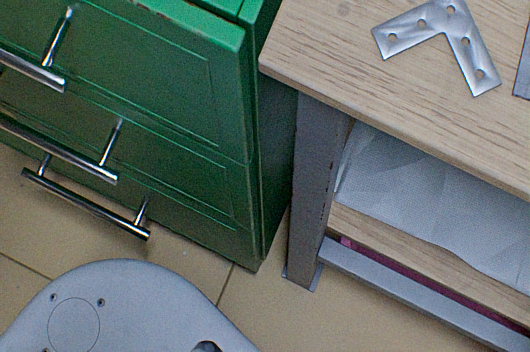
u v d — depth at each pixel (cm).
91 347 95.8
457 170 115.9
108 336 96.0
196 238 127.2
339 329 133.9
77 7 67.0
